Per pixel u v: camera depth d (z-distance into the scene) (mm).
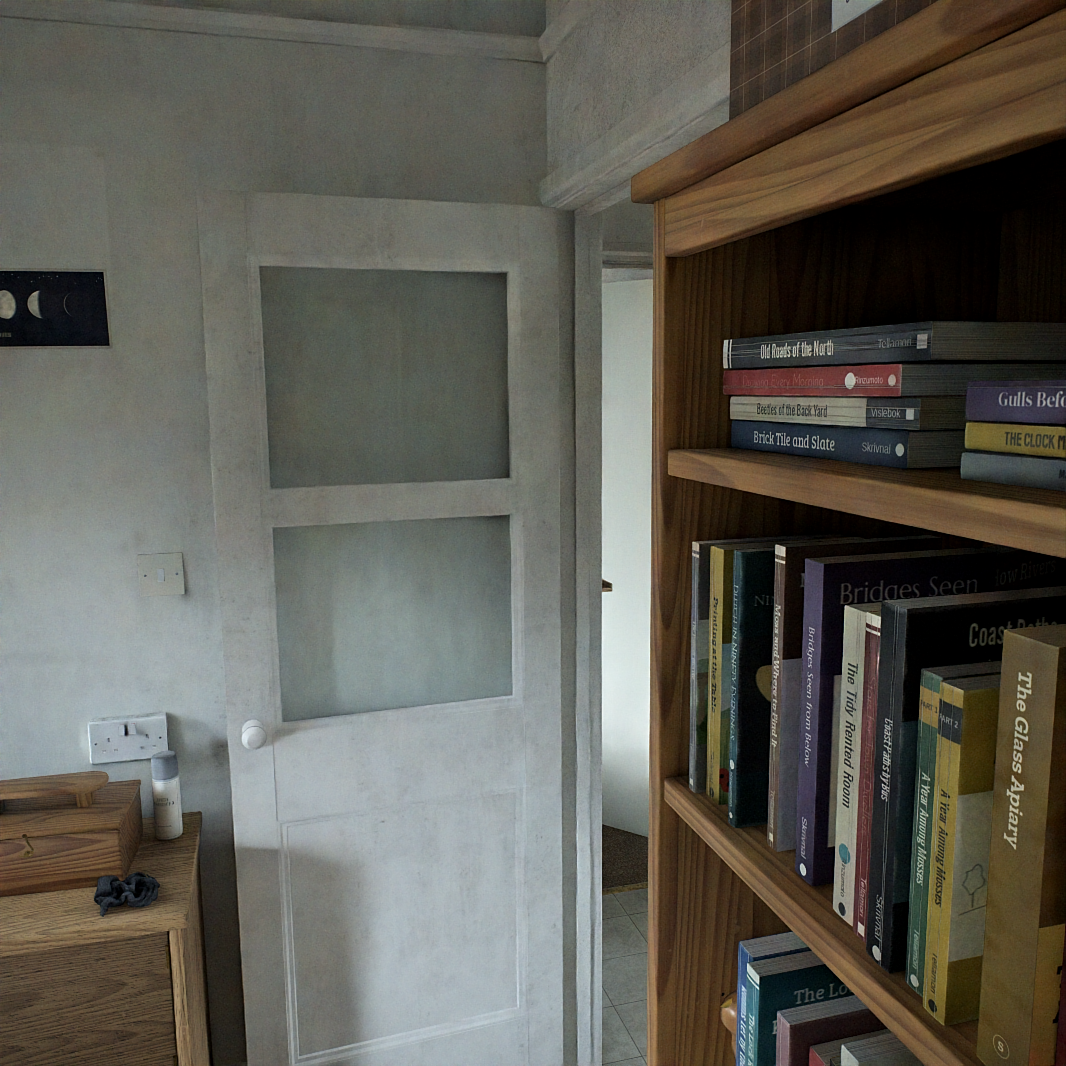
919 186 647
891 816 479
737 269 694
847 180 464
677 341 689
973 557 572
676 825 745
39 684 1875
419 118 1923
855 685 516
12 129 1732
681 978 766
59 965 1547
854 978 499
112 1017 1582
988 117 374
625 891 3106
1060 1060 396
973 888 441
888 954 488
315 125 1871
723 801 686
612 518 3375
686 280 685
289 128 1859
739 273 695
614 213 2749
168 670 1938
